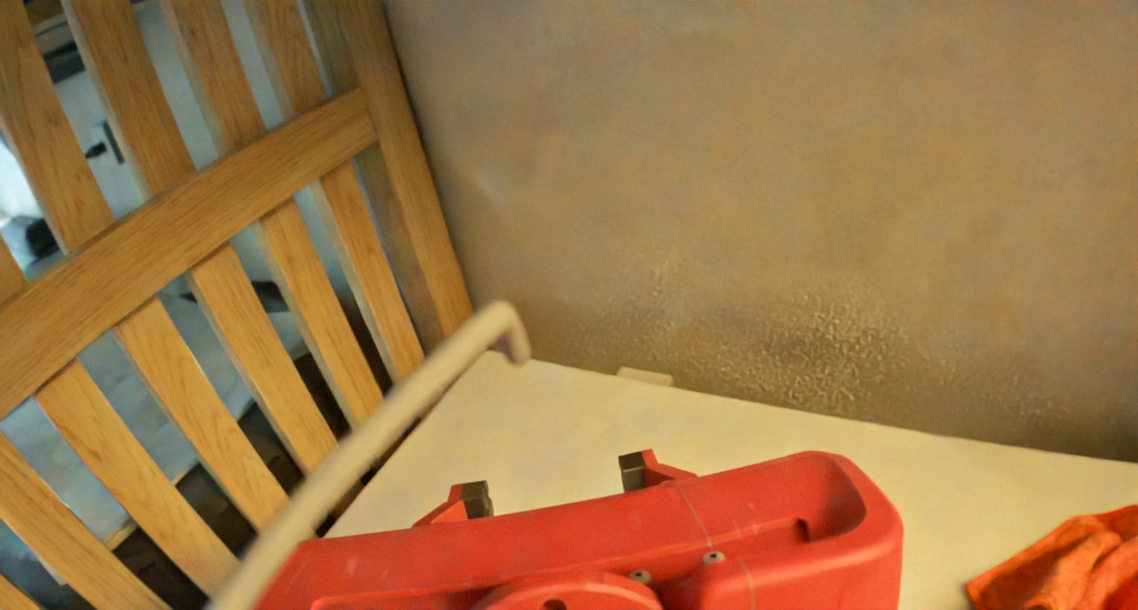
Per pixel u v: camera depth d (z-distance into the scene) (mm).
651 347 695
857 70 423
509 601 134
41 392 363
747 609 127
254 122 506
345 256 636
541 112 578
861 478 165
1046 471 389
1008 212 414
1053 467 390
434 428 585
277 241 549
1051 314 436
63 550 377
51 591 481
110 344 873
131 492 434
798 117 468
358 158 641
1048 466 392
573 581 135
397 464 553
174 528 472
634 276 644
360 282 652
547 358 798
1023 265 428
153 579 512
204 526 501
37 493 360
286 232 556
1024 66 350
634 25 488
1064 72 337
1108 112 331
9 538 535
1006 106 375
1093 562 280
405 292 741
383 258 678
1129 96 312
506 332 92
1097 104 334
